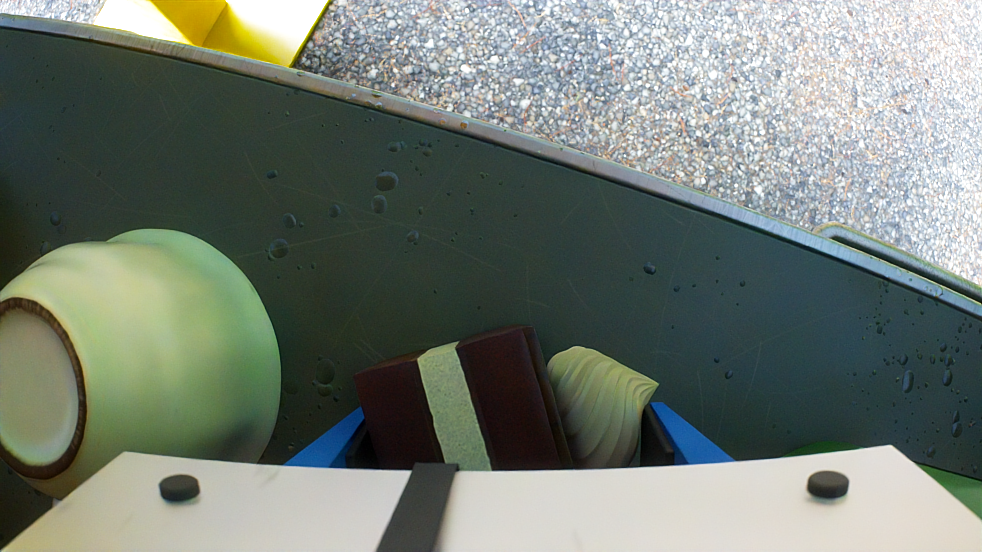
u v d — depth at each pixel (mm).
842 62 1160
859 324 211
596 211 209
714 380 207
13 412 127
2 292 130
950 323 212
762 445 207
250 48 1097
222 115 206
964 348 212
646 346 207
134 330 141
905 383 210
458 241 207
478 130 208
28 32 205
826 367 209
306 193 205
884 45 1168
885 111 1159
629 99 1135
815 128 1148
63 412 128
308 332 203
